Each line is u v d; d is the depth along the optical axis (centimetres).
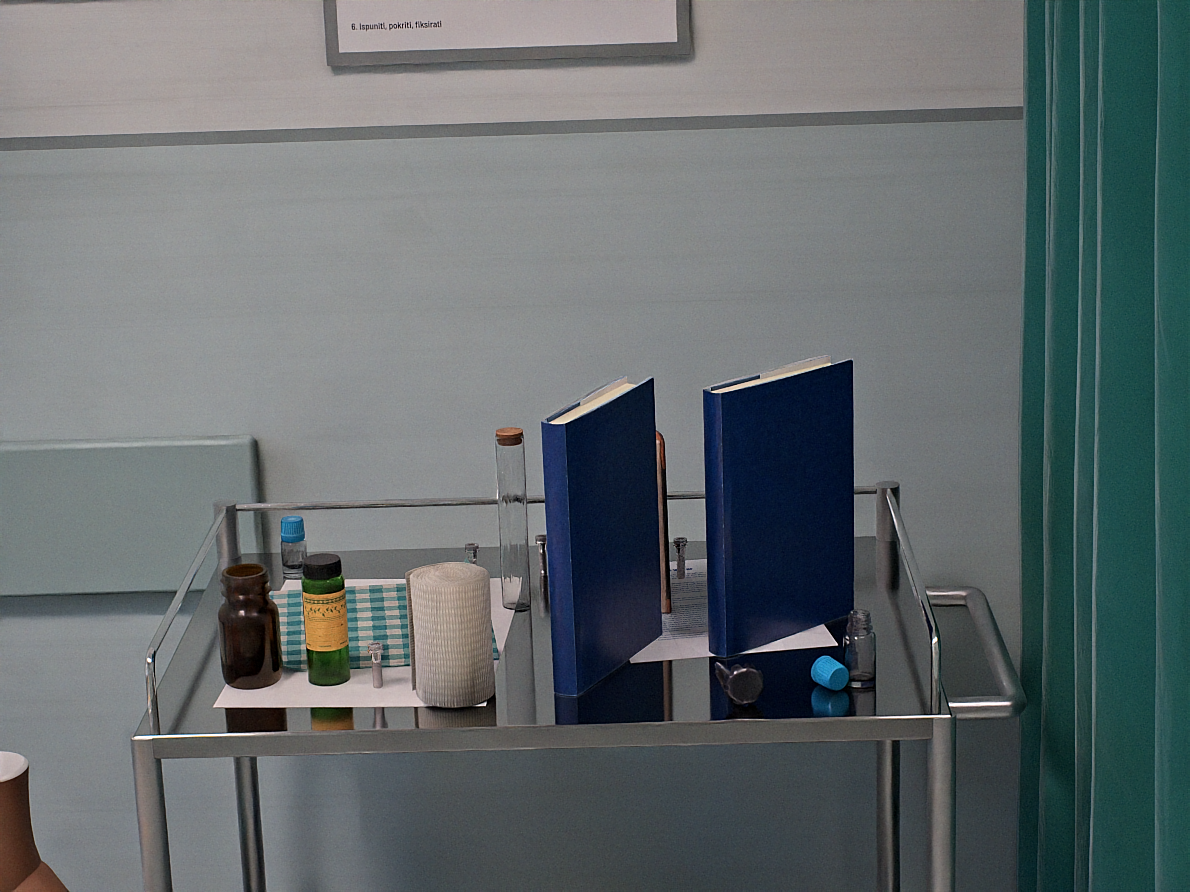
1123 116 182.4
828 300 232.7
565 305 233.1
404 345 234.3
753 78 227.2
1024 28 215.0
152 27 226.6
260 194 230.6
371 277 232.6
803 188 229.8
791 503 202.7
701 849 248.0
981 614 215.5
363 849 248.4
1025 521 226.4
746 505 199.4
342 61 226.3
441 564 195.7
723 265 231.9
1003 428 235.8
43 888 219.4
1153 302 185.0
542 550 221.4
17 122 229.1
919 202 230.1
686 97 227.7
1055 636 210.4
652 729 189.2
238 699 196.2
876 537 229.1
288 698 196.1
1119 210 184.6
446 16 225.1
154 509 236.6
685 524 238.8
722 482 197.3
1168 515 178.6
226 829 248.0
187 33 226.7
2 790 215.9
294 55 227.1
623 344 234.1
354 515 238.9
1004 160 228.9
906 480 237.3
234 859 248.9
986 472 237.0
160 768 191.1
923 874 248.4
